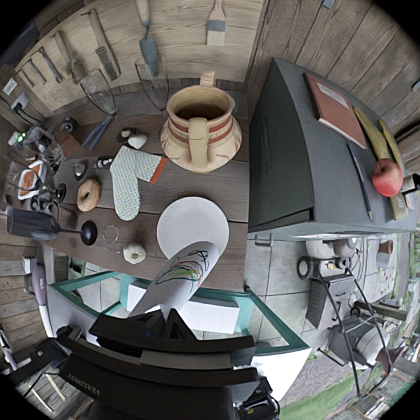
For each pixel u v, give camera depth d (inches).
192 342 2.00
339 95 8.84
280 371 10.30
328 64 8.32
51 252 25.64
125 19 4.41
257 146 18.12
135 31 6.42
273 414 3.78
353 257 46.03
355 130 7.76
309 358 36.27
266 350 12.11
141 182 13.28
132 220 12.56
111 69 10.07
